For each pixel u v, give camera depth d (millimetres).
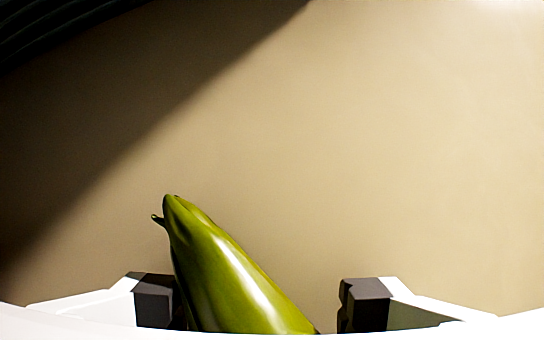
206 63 114
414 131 113
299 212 106
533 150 114
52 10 84
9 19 76
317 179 108
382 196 108
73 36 115
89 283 99
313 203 107
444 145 112
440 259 105
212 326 74
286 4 120
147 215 104
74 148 107
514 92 118
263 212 106
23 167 105
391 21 121
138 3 105
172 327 81
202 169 107
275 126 111
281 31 118
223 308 74
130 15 117
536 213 109
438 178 110
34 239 101
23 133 107
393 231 106
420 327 69
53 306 60
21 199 103
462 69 118
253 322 73
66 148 107
